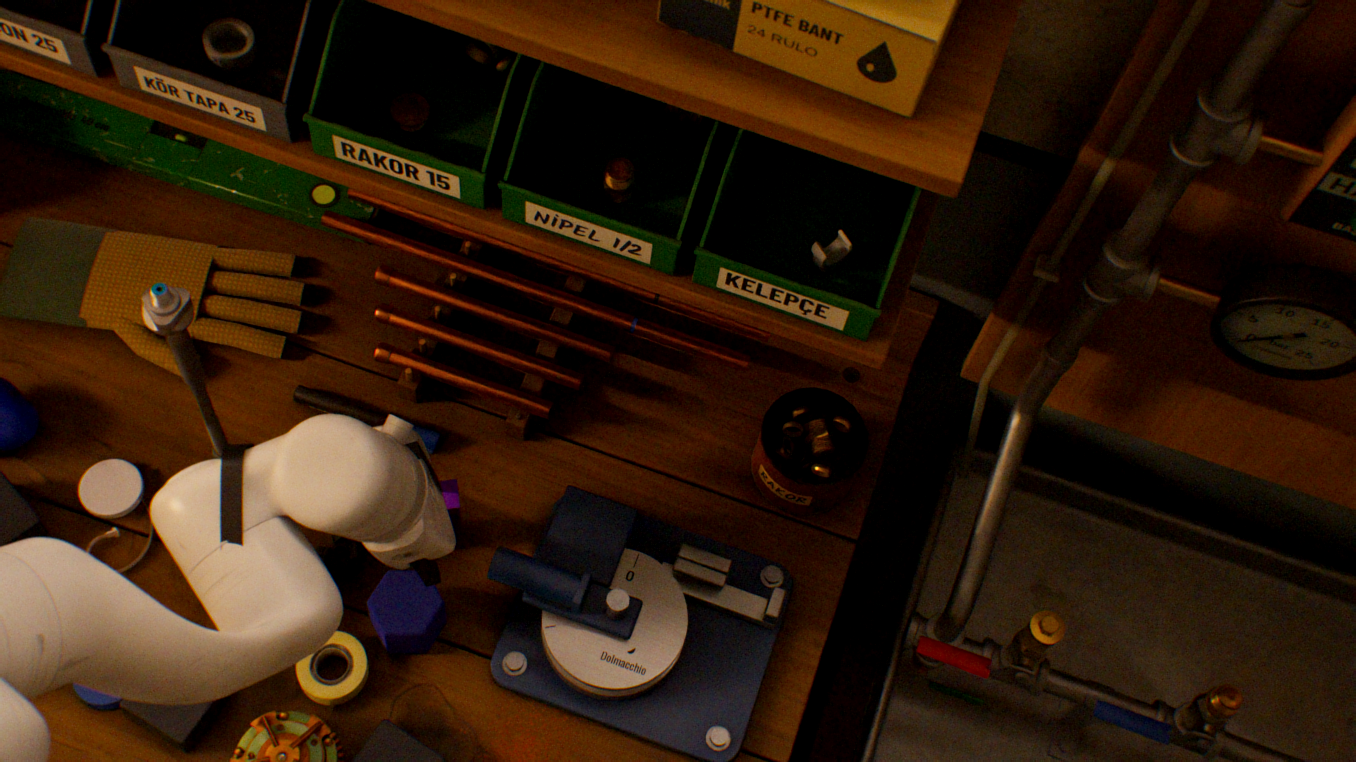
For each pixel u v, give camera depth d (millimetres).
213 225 1558
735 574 1436
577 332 1538
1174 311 1319
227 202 1570
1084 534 1636
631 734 1375
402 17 1261
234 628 1064
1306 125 1099
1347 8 1007
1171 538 1632
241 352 1504
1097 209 1242
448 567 1430
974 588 1415
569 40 993
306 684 1359
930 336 1549
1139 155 1176
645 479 1479
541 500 1463
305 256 1551
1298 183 1094
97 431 1461
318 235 1562
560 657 1358
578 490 1408
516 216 1188
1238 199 1182
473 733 1371
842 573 1455
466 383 1459
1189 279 1278
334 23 1156
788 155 1234
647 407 1510
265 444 1090
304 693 1375
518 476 1472
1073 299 1350
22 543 963
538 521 1455
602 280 1516
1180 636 1599
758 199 1216
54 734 1348
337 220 1519
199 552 1069
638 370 1526
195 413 1475
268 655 1031
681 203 1209
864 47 949
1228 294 1218
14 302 1490
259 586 1060
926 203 1230
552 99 1216
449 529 1286
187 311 1217
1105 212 1242
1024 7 1148
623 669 1357
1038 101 1224
